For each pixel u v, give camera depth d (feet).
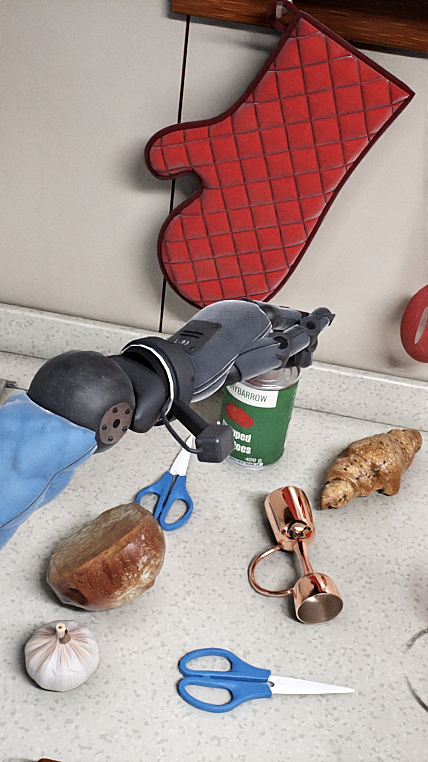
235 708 2.197
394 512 2.843
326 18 2.448
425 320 2.999
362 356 3.126
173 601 2.450
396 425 3.213
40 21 2.634
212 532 2.682
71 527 2.635
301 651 2.359
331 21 2.451
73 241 3.055
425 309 2.974
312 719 2.195
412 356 2.917
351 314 3.035
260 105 2.491
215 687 2.233
